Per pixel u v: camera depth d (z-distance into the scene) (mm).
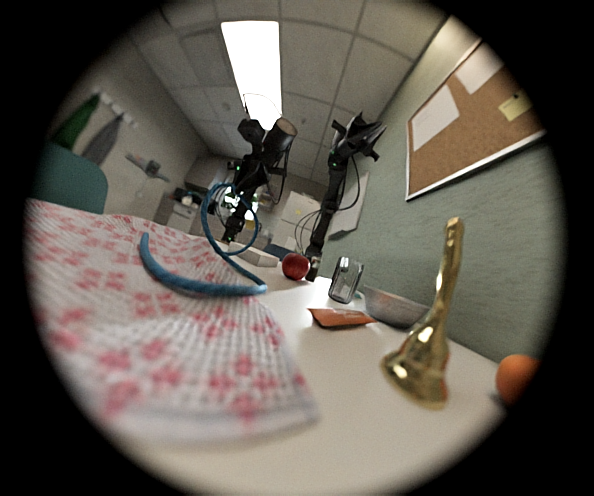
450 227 70
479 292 130
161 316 50
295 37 460
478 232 157
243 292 109
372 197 738
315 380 54
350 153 300
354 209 964
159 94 883
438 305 64
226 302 94
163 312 54
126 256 75
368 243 637
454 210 223
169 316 54
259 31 432
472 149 165
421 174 351
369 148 251
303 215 1778
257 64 701
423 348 55
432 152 303
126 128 769
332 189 555
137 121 844
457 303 165
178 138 1545
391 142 624
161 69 641
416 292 279
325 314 137
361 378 59
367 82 648
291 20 352
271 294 175
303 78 778
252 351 60
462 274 174
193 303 77
